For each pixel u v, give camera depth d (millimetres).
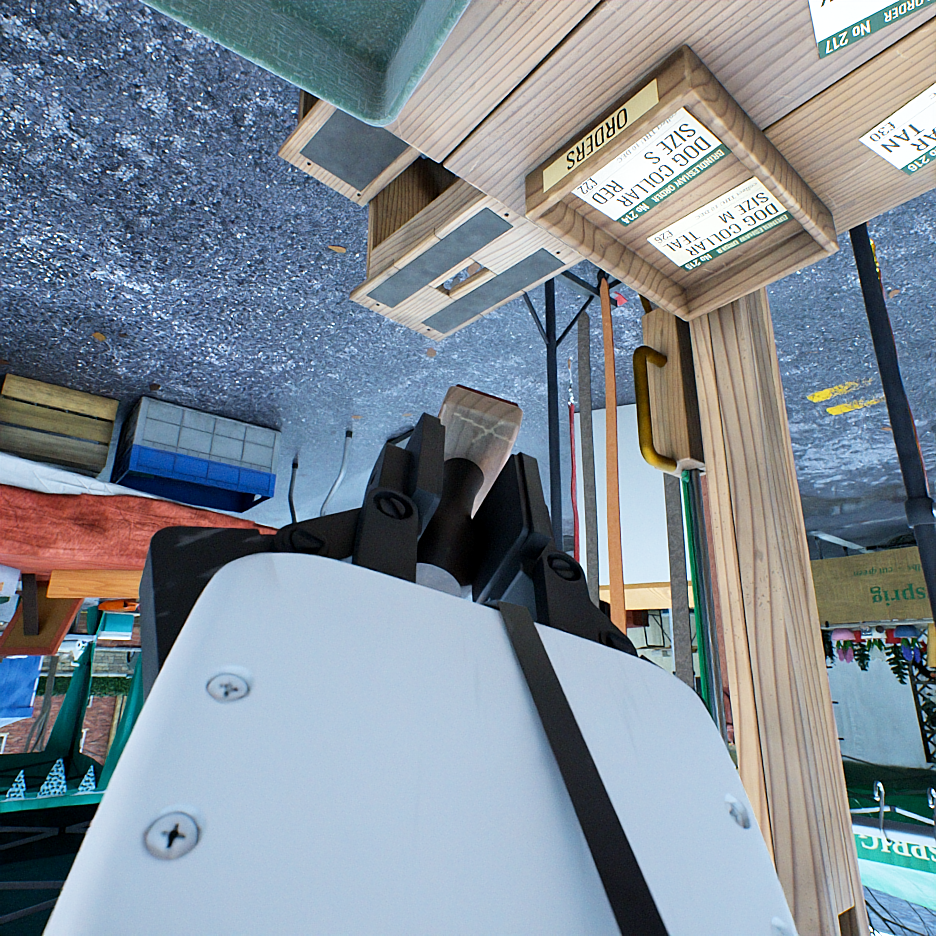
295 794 69
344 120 1031
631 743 99
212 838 63
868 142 399
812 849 412
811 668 470
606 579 2442
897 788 6632
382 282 1099
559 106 375
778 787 436
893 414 876
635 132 354
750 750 456
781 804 433
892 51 343
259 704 76
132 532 2155
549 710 93
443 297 1143
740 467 511
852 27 329
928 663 4367
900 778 6616
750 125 378
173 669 79
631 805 88
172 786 65
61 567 2188
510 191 441
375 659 89
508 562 156
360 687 84
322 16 320
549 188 403
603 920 72
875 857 4202
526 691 97
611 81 360
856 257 965
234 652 81
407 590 107
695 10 322
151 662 95
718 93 352
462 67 351
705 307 523
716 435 534
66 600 2424
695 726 113
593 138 379
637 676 117
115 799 66
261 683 79
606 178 420
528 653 104
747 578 486
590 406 1354
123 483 2760
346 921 61
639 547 2430
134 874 59
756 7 320
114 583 2218
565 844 78
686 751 105
